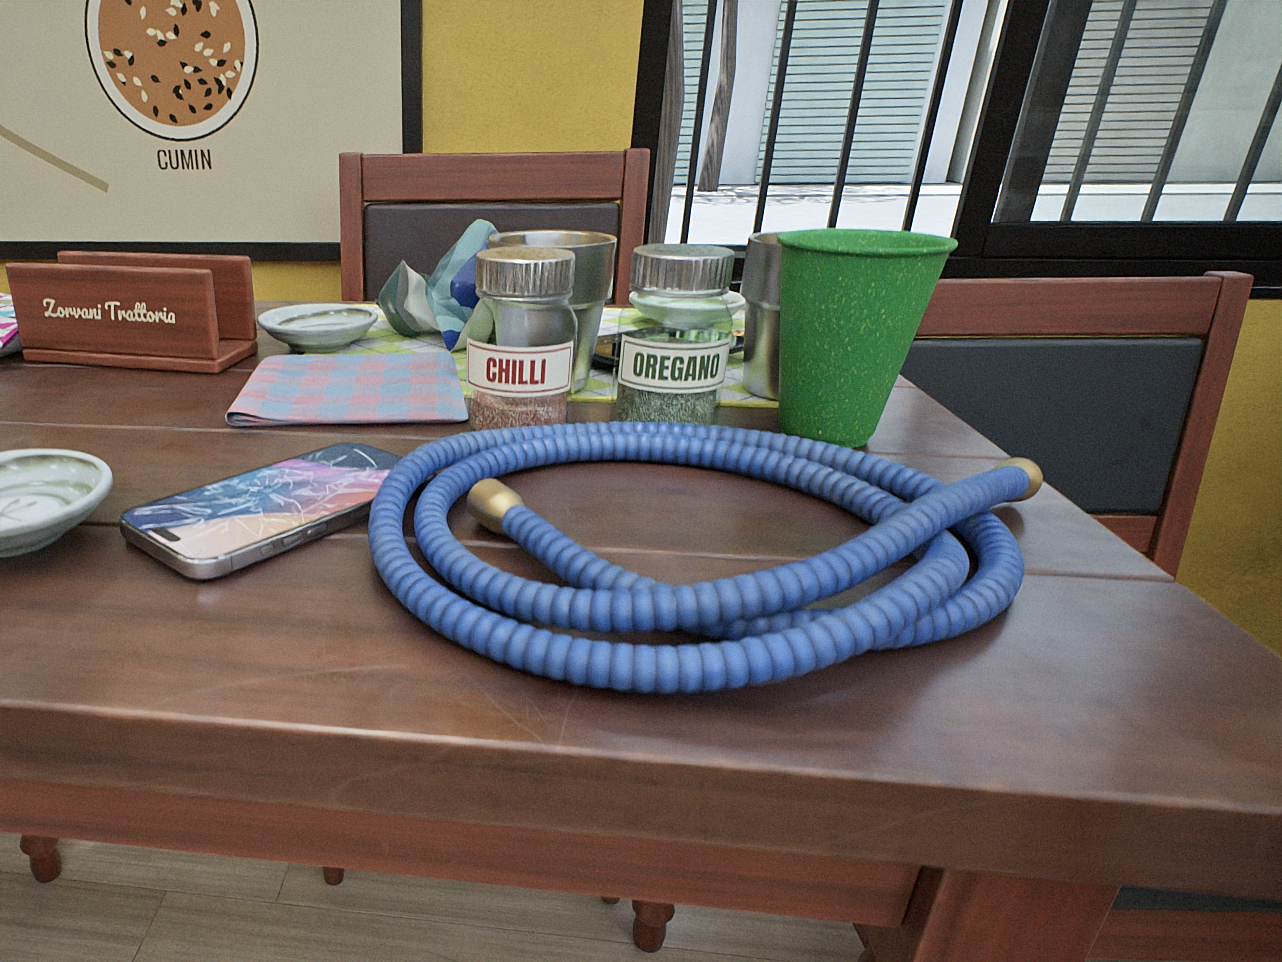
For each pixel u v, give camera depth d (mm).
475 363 482
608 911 1149
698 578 349
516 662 287
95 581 355
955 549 311
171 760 282
